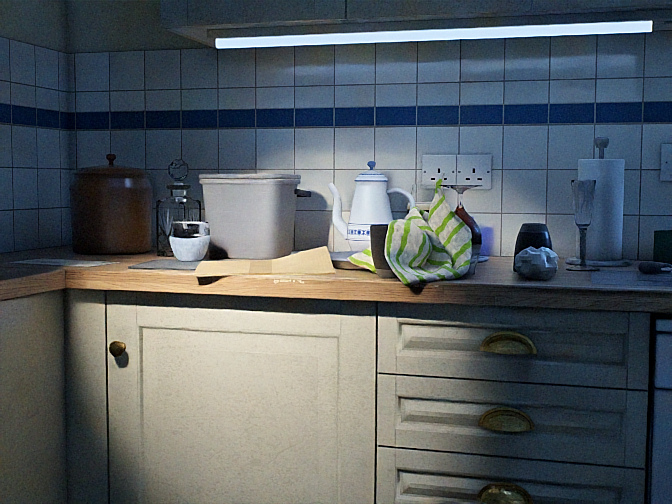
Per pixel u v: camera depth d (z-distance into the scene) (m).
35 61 2.338
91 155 2.485
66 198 2.496
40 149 2.370
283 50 2.311
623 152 2.104
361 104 2.266
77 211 2.187
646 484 1.664
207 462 1.825
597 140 1.980
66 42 2.488
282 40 2.036
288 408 1.768
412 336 1.689
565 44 2.121
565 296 1.567
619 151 2.106
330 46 2.277
